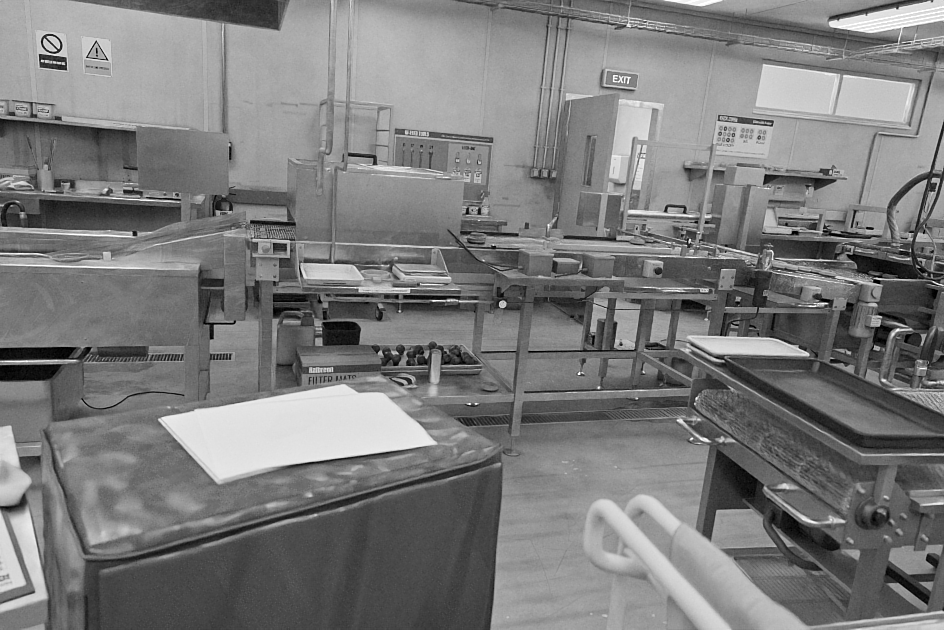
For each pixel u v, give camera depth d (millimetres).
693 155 7246
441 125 6357
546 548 2623
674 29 6830
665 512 876
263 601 1007
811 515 1419
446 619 1243
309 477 1080
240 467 1087
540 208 6863
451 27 6170
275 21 3492
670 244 3552
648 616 2285
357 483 1090
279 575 1012
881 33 7252
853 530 1333
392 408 1383
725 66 7103
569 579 2444
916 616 1179
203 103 5715
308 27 5815
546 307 6880
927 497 1356
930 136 8139
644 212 4248
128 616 890
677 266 3436
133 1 3291
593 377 4757
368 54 6012
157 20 5476
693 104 7098
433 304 2993
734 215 4432
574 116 6589
